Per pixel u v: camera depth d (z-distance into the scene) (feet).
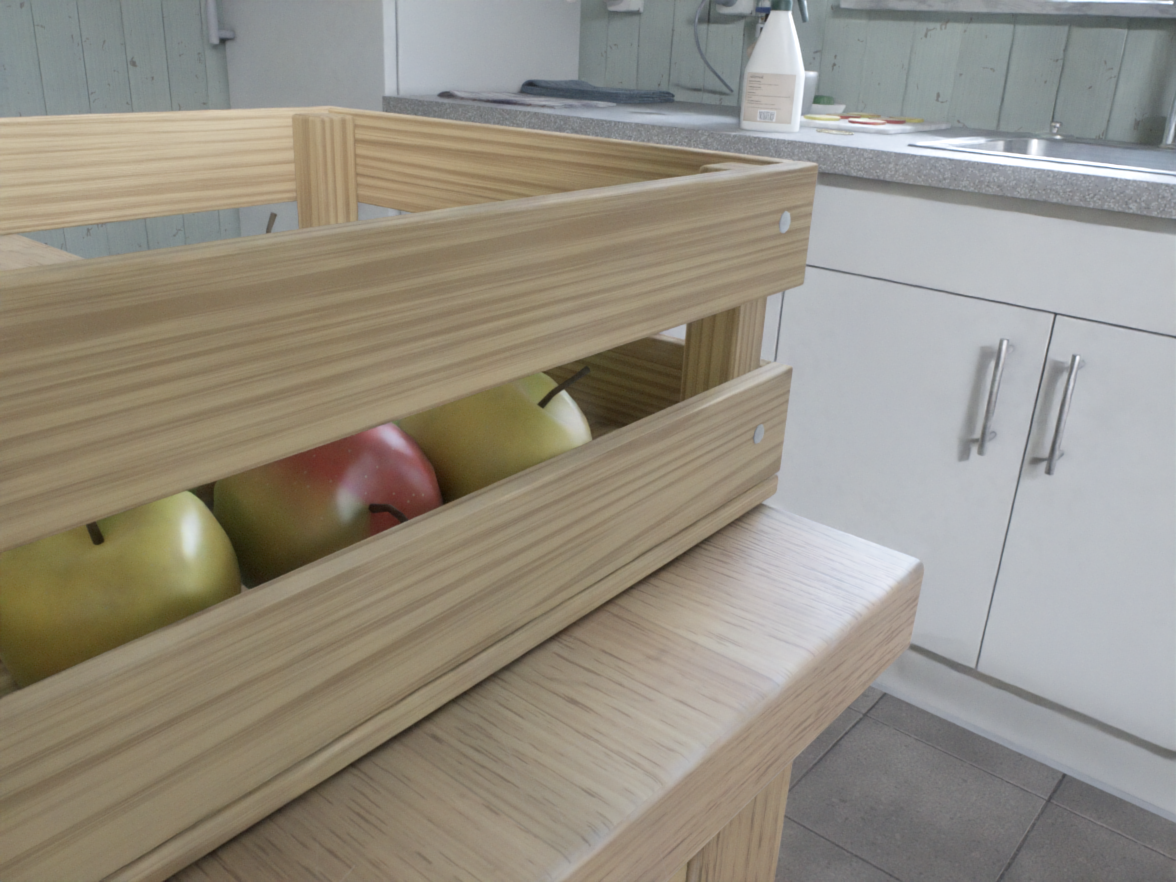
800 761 5.079
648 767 0.814
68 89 6.988
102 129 1.341
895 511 5.085
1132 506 4.325
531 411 0.949
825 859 4.469
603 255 0.870
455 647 0.854
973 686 5.289
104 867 0.630
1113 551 4.428
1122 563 4.415
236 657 0.670
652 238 0.922
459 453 0.940
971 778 5.006
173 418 0.585
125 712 0.612
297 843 0.722
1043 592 4.687
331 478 0.834
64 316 0.519
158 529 0.738
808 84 6.056
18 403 0.512
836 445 5.210
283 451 0.655
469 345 0.767
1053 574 4.633
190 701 0.649
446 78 6.994
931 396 4.799
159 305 0.559
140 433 0.571
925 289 4.683
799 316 5.154
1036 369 4.442
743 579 1.107
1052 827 4.706
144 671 0.615
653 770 0.811
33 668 0.711
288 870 0.698
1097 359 4.264
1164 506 4.240
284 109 1.552
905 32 6.289
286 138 1.566
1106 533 4.427
